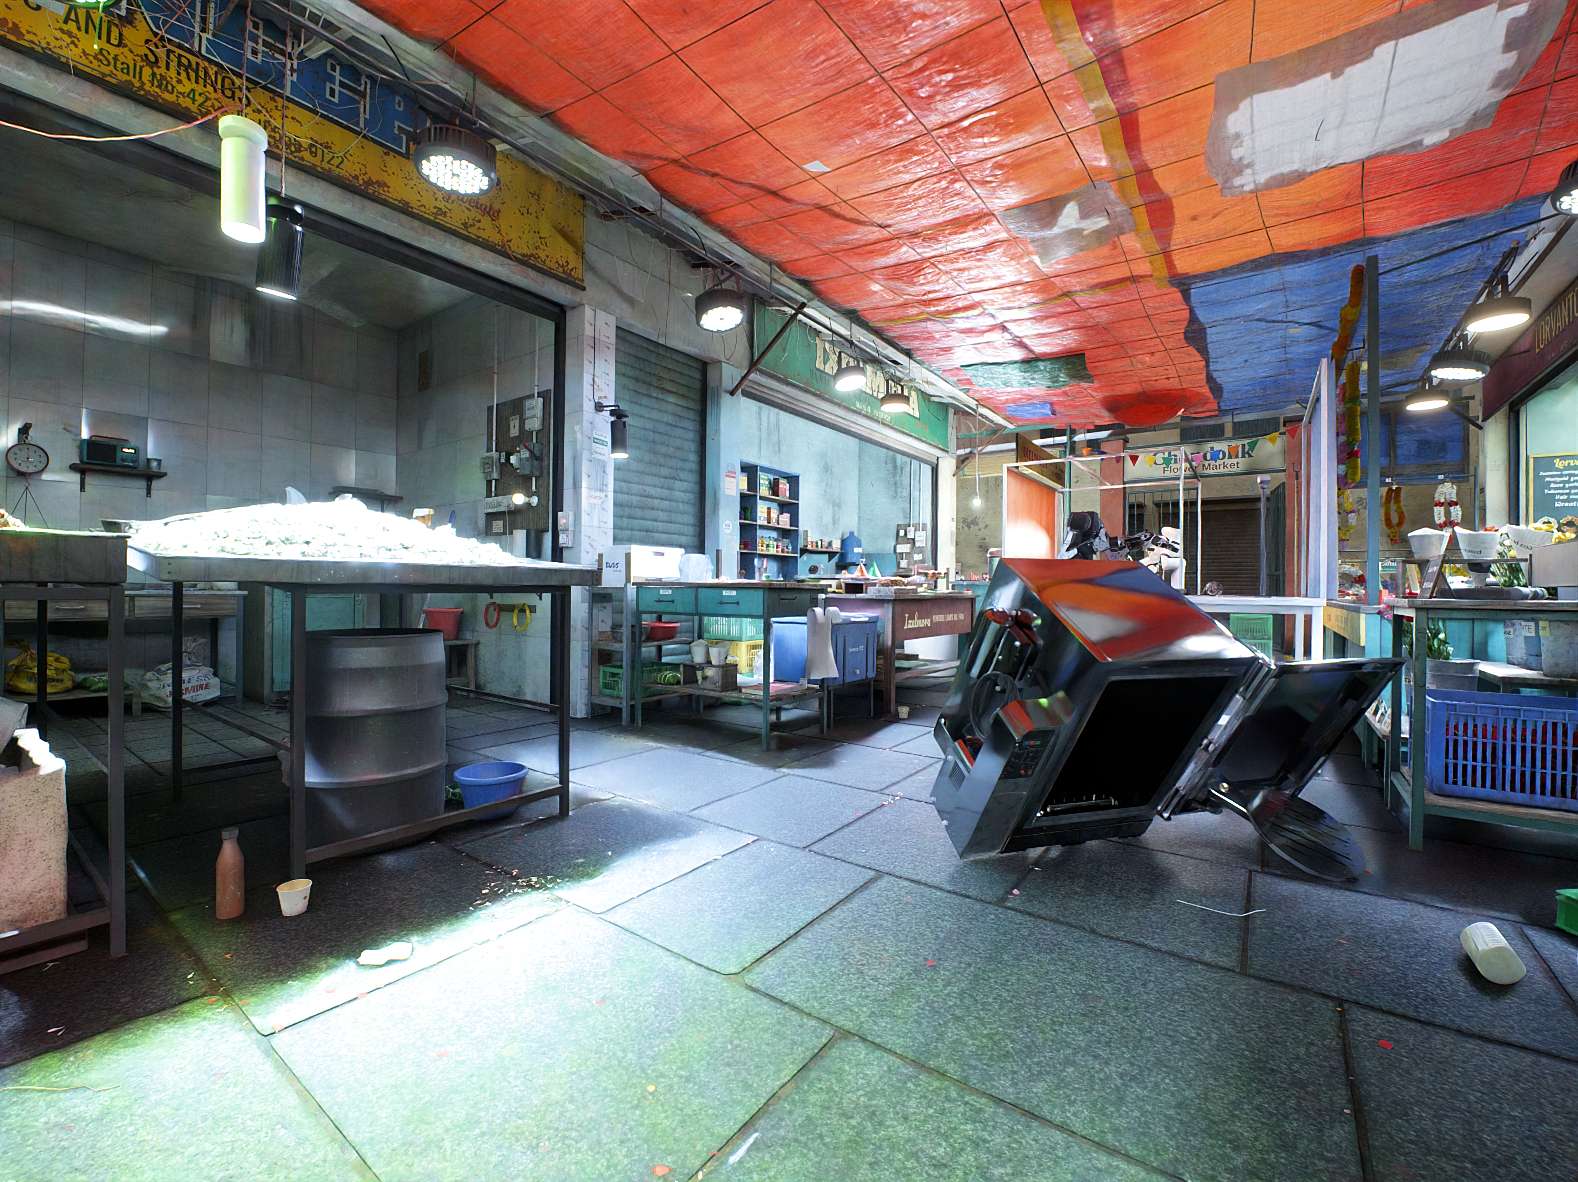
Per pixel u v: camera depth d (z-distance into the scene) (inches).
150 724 138.70
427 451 197.01
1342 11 80.43
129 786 96.19
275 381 182.75
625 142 113.60
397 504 208.21
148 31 90.81
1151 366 218.76
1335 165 111.51
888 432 278.09
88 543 51.15
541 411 161.55
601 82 100.77
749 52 90.77
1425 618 77.41
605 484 158.77
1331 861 70.49
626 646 145.77
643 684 145.20
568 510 156.39
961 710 84.59
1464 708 76.94
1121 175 116.79
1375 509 118.21
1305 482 151.09
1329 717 79.82
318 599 172.90
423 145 91.78
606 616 159.36
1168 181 116.36
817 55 90.74
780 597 127.72
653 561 152.99
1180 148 106.95
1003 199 124.13
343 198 112.70
